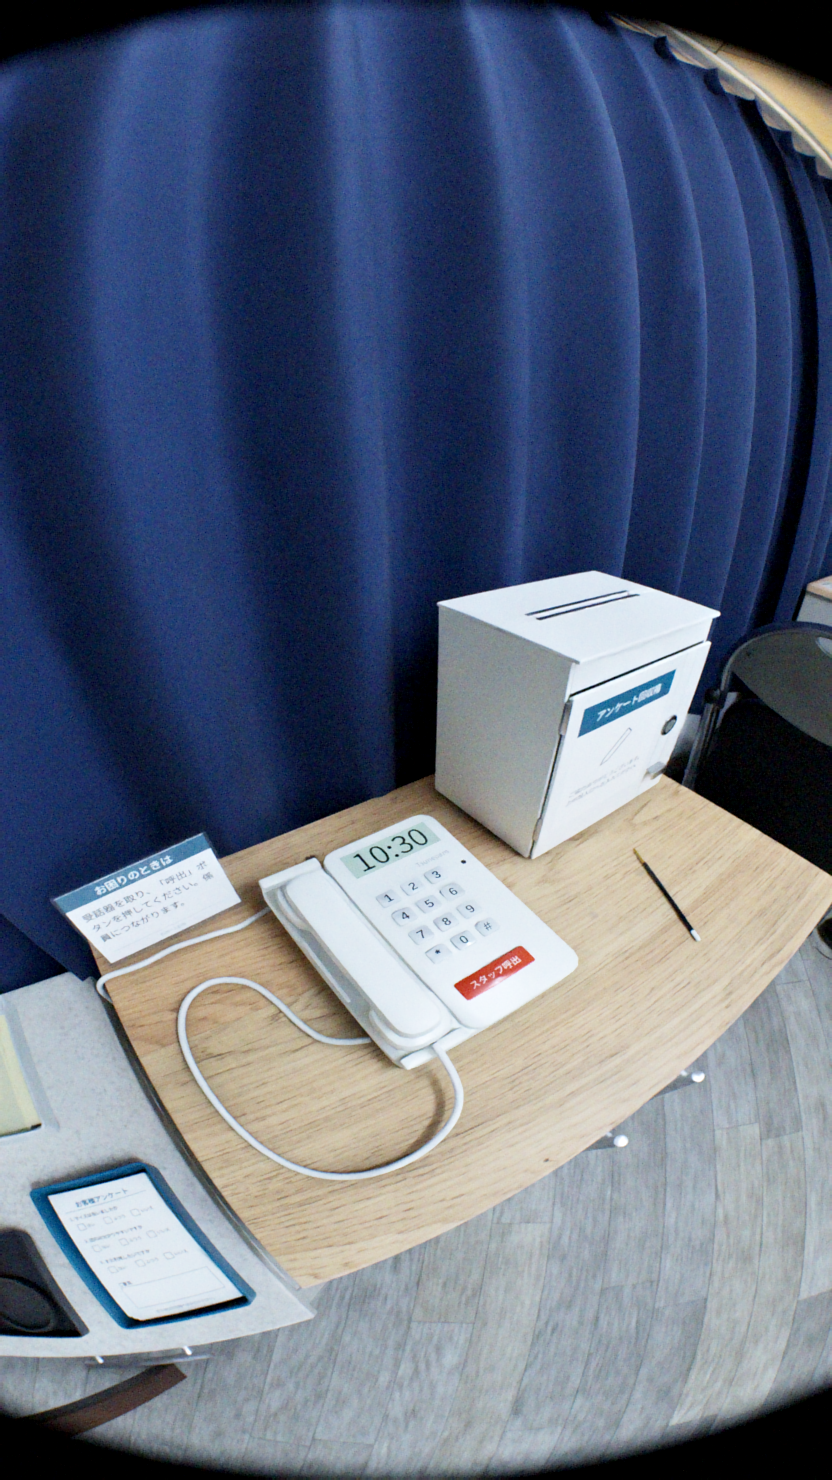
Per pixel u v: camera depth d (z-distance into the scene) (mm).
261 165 164
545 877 473
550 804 434
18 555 318
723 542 702
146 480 286
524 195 265
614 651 353
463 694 463
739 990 343
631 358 397
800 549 953
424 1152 251
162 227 184
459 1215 213
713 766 956
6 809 360
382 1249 190
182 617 361
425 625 555
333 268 235
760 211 310
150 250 188
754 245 380
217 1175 238
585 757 419
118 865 504
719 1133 650
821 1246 311
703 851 483
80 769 441
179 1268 196
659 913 424
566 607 423
